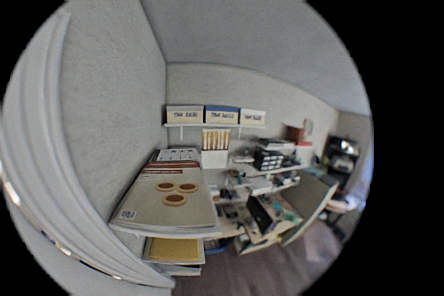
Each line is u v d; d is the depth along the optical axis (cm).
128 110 27.1
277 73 65.5
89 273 6.4
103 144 17.5
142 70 33.0
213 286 59.3
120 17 11.9
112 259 11.1
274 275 48.3
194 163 39.1
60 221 5.6
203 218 16.7
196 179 29.3
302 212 74.9
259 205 83.1
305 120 86.9
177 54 61.5
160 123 68.5
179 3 18.4
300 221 73.0
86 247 7.6
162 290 34.8
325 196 49.0
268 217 66.3
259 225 73.8
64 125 8.6
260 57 50.4
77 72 8.8
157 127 61.0
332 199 64.3
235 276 66.9
